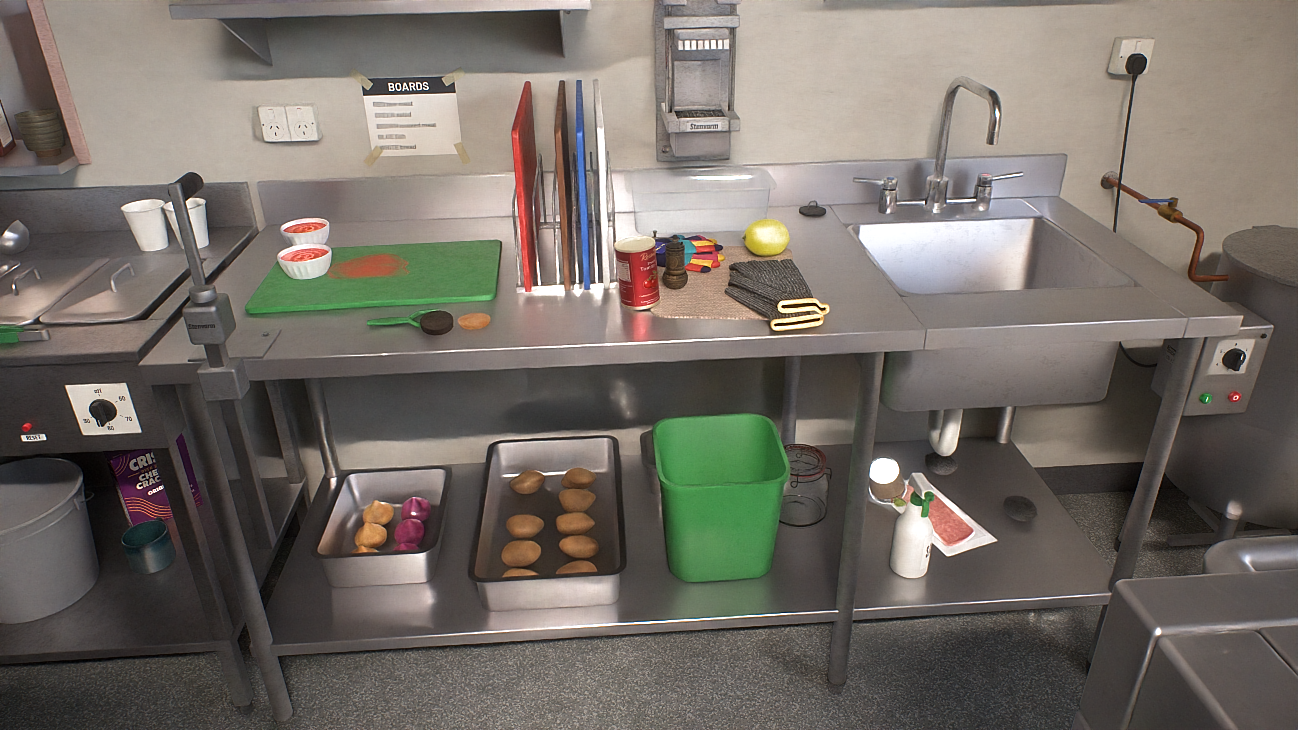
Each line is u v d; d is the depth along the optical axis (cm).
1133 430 252.1
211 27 187.8
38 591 187.7
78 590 195.1
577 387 233.5
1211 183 219.4
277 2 159.3
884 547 204.3
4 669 207.8
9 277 177.1
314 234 189.8
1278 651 37.2
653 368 232.4
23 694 201.2
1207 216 223.3
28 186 200.2
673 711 194.3
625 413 238.1
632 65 197.2
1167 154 215.1
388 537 210.0
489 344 150.5
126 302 165.4
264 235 200.0
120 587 199.4
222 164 200.9
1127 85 206.8
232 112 195.9
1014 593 190.5
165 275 176.8
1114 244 187.1
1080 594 190.0
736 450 207.7
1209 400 181.1
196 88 193.1
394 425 234.9
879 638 212.1
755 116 204.2
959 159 209.9
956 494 221.6
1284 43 204.8
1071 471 256.7
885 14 195.9
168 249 193.1
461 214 207.7
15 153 198.8
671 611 187.4
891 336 153.1
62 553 188.7
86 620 190.5
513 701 197.3
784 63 199.2
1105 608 192.6
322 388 221.7
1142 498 178.2
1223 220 224.2
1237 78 207.8
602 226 160.4
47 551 185.5
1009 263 207.6
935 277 208.0
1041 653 207.2
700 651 209.4
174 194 131.6
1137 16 199.8
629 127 203.4
